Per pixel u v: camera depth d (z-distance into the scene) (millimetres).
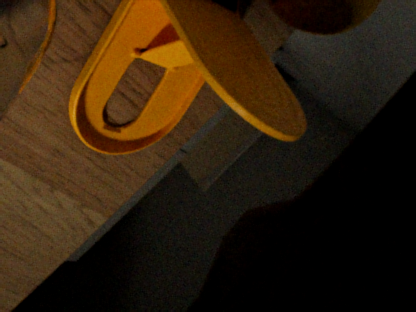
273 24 354
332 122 1127
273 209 121
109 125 348
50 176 353
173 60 325
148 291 1219
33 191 355
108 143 352
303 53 878
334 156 1090
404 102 61
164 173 1015
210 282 132
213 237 1182
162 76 344
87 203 376
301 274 55
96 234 1024
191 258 1192
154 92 346
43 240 380
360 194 53
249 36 315
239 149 1129
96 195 375
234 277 122
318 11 288
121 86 337
